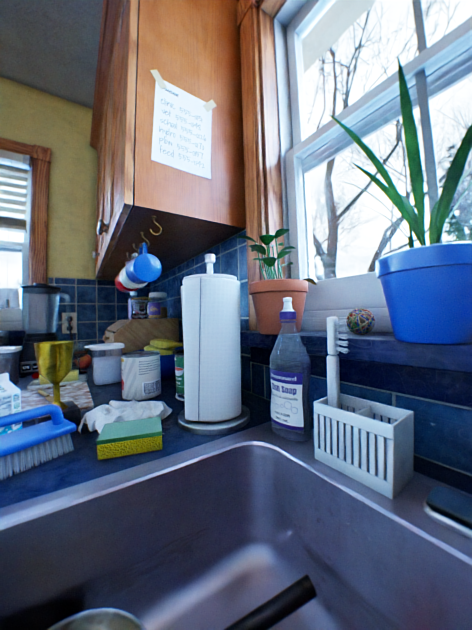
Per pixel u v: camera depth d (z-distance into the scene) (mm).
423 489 263
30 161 1193
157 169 540
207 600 308
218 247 801
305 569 317
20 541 231
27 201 1268
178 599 304
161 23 551
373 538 247
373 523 249
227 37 666
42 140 1236
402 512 233
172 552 317
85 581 258
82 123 1349
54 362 443
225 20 664
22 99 1184
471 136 210
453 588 188
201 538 343
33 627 227
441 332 250
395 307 287
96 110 1123
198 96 606
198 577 328
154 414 470
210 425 440
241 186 677
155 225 631
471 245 230
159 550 308
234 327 473
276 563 351
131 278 684
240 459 393
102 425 431
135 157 513
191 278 459
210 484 360
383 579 235
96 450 374
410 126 230
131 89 510
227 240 754
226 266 760
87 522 267
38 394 640
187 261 1021
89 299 1353
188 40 593
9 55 1036
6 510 240
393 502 247
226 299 461
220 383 451
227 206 648
